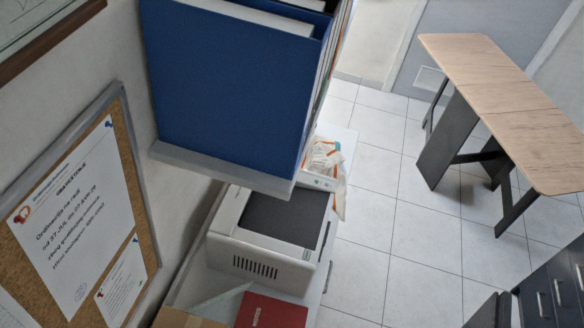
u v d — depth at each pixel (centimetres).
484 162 310.0
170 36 63.5
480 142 332.1
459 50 278.4
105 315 81.3
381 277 238.3
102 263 73.3
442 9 297.9
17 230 49.0
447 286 240.4
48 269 57.6
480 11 291.8
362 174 290.4
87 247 66.5
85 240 65.2
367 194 278.7
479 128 344.1
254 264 123.0
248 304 125.8
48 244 55.9
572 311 185.6
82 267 66.8
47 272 57.6
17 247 50.1
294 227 126.1
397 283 237.2
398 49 327.2
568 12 276.0
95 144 59.9
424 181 294.3
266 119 70.5
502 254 261.2
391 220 266.9
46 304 59.9
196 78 68.2
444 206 281.3
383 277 238.5
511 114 236.9
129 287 89.3
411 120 338.5
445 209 279.6
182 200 112.1
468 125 244.4
